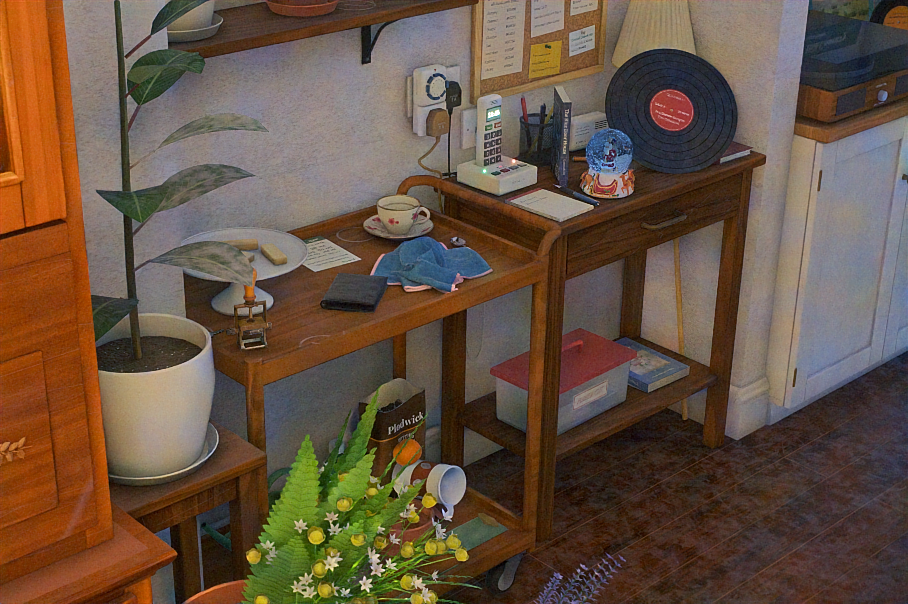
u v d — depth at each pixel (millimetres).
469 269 2770
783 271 3574
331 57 2875
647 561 3188
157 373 2040
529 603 3043
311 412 3148
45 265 1666
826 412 3816
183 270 2507
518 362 3318
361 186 3039
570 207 2988
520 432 3289
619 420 3347
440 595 2879
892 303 3883
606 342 3419
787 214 3518
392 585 1948
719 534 3289
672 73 3272
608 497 3422
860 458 3604
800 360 3640
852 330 3794
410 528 2969
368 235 2931
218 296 2612
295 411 3114
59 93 1633
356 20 2628
